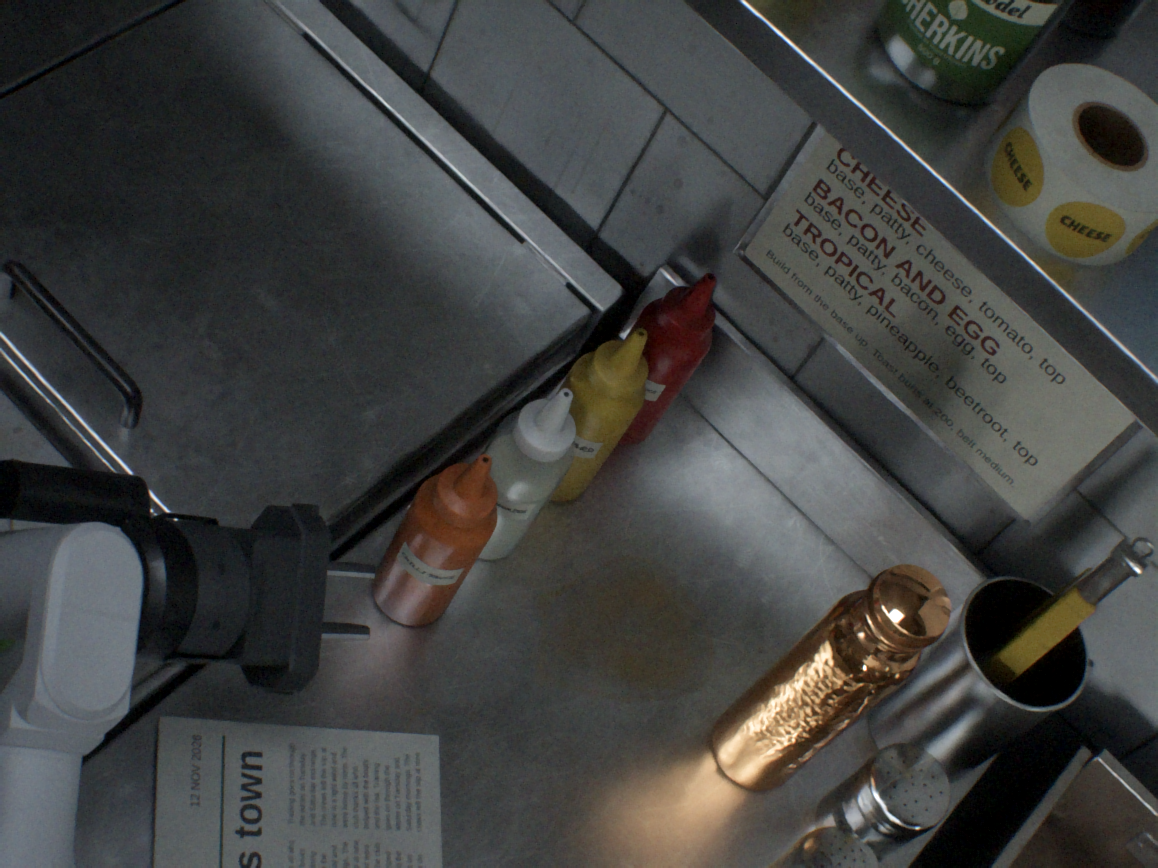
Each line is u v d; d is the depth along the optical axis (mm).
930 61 933
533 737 1358
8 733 998
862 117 931
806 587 1508
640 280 1546
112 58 1499
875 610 1197
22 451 1339
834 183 1341
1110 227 897
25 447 1342
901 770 1331
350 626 1236
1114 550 1231
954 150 935
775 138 1363
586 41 1435
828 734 1302
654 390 1450
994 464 1387
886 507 1475
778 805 1395
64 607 1001
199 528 1126
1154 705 1419
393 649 1357
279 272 1443
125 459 1315
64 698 995
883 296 1370
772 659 1461
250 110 1518
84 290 1376
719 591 1478
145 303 1388
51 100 1456
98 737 1032
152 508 1312
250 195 1473
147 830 1226
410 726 1330
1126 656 1411
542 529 1454
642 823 1350
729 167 1410
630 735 1385
